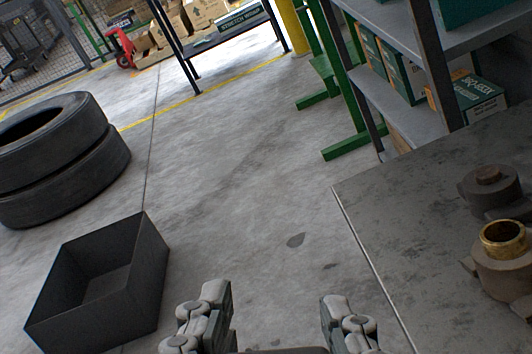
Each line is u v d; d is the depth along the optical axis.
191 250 2.928
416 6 1.188
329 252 2.450
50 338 2.473
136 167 4.211
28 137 3.820
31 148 3.783
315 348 0.166
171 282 2.761
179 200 3.465
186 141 4.236
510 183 0.815
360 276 2.248
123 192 3.921
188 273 2.764
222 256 2.763
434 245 0.848
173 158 4.064
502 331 0.685
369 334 0.251
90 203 3.995
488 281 0.712
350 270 2.300
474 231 0.839
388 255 0.869
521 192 0.836
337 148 3.083
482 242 0.704
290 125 3.707
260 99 4.326
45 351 2.503
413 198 0.962
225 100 4.636
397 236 0.897
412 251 0.856
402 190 0.993
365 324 0.253
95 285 3.028
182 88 5.416
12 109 7.731
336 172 2.977
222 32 5.002
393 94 2.150
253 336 2.217
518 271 0.681
